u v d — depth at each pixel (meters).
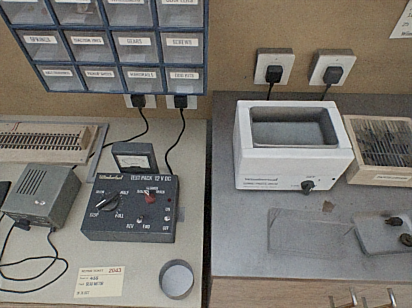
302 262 0.512
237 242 0.534
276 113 0.572
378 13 0.594
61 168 0.674
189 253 0.639
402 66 0.699
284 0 0.578
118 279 0.606
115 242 0.654
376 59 0.685
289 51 0.657
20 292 0.588
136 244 0.652
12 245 0.651
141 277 0.609
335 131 0.519
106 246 0.649
